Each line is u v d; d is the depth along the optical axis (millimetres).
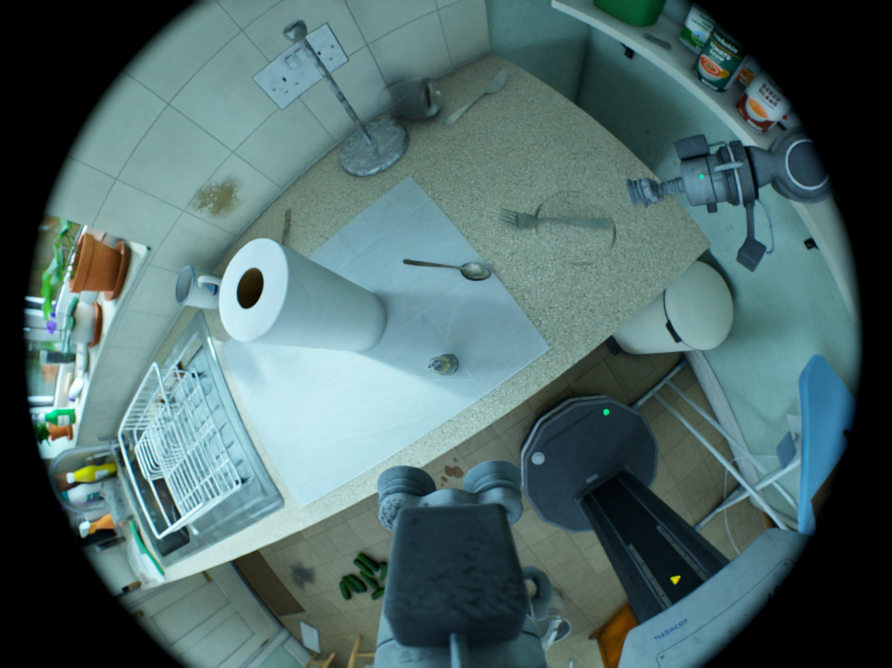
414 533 64
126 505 599
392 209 455
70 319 314
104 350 427
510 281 407
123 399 588
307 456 449
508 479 135
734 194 168
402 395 424
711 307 626
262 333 220
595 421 949
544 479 967
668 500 1050
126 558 653
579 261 389
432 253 433
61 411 412
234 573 1459
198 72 212
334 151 499
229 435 500
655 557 445
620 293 373
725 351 820
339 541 1373
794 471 566
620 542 574
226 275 238
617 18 289
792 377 510
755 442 797
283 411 466
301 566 1411
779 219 370
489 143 433
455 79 462
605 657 806
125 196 268
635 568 458
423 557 57
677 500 1038
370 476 425
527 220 406
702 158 184
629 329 979
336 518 1387
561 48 508
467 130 443
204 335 530
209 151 333
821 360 284
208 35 176
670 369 1119
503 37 429
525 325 397
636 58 431
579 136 402
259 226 521
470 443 1284
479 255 420
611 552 569
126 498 616
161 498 714
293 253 241
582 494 924
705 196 197
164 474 523
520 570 51
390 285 443
